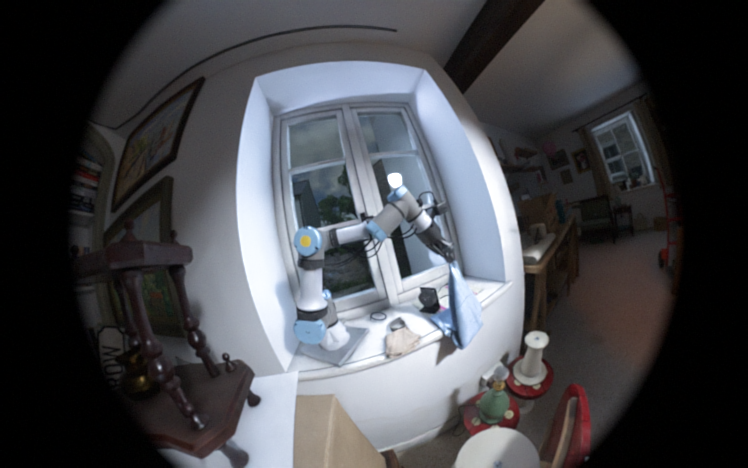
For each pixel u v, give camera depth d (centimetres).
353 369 33.5
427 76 61.4
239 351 28.3
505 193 58.0
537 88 75.4
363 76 61.6
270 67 41.0
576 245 87.9
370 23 41.9
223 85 34.6
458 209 77.6
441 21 38.7
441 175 84.2
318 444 8.7
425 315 54.0
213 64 27.2
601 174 82.0
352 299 68.6
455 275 44.0
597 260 73.4
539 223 69.9
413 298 73.3
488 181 55.7
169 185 24.4
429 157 85.5
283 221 64.6
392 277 72.3
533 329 52.9
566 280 79.4
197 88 27.3
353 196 76.0
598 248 85.5
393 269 74.3
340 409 18.8
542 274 56.7
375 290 71.5
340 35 46.9
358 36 49.9
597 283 53.2
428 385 39.7
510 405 25.0
